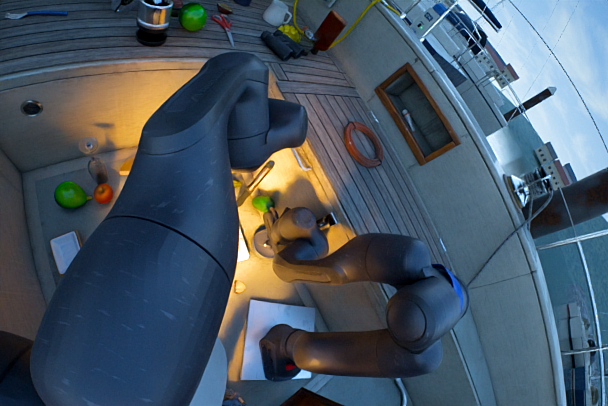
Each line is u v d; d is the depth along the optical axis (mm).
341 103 928
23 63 302
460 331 829
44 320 70
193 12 547
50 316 70
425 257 405
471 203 871
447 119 853
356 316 812
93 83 464
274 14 859
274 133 352
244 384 701
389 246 436
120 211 123
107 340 73
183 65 597
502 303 833
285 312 883
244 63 259
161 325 92
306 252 644
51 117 452
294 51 836
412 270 397
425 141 1113
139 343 81
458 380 806
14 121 370
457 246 947
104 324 76
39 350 59
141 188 137
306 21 1113
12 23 285
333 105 887
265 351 770
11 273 336
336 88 958
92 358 65
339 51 1091
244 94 276
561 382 627
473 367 803
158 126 151
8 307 281
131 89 563
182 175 147
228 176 186
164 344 89
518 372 768
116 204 133
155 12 438
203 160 160
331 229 782
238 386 687
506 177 819
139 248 106
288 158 840
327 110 849
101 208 657
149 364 79
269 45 795
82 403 55
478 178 831
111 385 64
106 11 470
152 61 524
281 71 793
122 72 496
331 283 519
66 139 552
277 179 926
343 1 987
